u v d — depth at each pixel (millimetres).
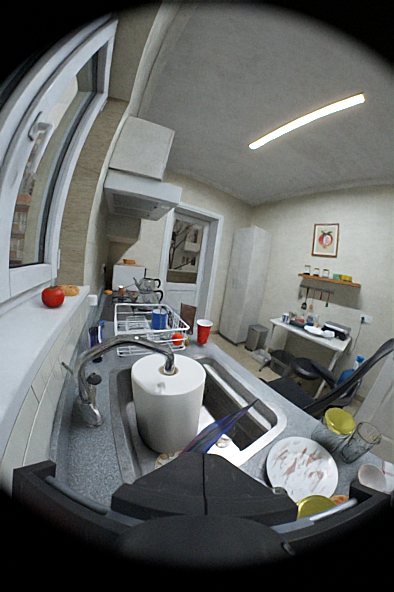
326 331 1261
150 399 283
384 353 311
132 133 611
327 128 747
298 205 2024
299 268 2048
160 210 1039
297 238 2073
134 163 674
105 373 406
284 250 2272
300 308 2002
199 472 54
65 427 172
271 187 2097
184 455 75
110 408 287
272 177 1818
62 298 322
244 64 421
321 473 140
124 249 1840
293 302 2107
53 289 301
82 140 378
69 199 470
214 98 755
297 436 255
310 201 1847
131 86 356
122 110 452
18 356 120
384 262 1081
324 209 1680
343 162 1049
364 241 1270
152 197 800
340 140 803
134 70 272
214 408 513
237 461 205
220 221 2505
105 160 514
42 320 230
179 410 294
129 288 1519
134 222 1300
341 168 1149
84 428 206
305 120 749
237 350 2366
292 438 240
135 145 644
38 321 221
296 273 2089
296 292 2076
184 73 527
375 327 1130
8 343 128
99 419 235
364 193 1185
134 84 353
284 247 2272
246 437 382
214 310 2797
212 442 104
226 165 1758
